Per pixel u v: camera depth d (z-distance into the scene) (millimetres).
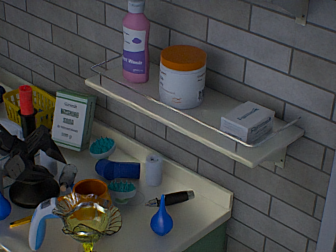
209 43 1600
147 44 1620
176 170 1837
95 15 1848
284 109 1520
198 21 1597
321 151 1494
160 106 1569
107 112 1978
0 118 1943
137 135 1923
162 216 1629
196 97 1551
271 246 1719
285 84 1491
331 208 1531
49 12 1986
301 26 1405
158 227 1632
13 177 1531
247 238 1770
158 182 1828
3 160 1912
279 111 1532
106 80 1669
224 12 1532
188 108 1557
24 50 2155
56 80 2096
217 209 1757
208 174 1779
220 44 1577
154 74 1704
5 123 1939
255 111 1470
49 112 2017
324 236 1578
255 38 1500
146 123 1874
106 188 1661
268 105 1548
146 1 1691
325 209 1544
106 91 1627
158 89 1638
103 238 1648
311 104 1464
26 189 1743
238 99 1604
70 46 1979
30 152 1590
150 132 1877
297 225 1629
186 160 1818
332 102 1424
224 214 1745
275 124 1516
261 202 1683
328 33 1367
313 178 1539
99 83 1655
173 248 1626
